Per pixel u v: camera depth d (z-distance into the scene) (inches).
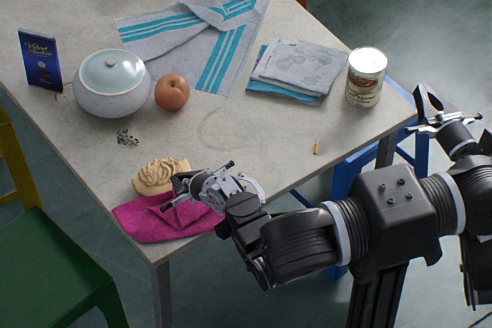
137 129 96.08
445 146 80.08
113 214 90.29
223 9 104.41
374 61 95.63
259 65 100.82
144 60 100.34
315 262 66.38
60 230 103.71
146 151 94.54
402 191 67.86
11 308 98.36
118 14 105.05
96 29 103.72
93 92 93.50
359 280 70.12
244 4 106.10
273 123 96.79
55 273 100.71
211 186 81.79
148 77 96.05
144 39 102.95
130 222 89.53
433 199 68.71
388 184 68.20
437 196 68.73
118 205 90.88
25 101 97.89
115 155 94.20
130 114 95.41
